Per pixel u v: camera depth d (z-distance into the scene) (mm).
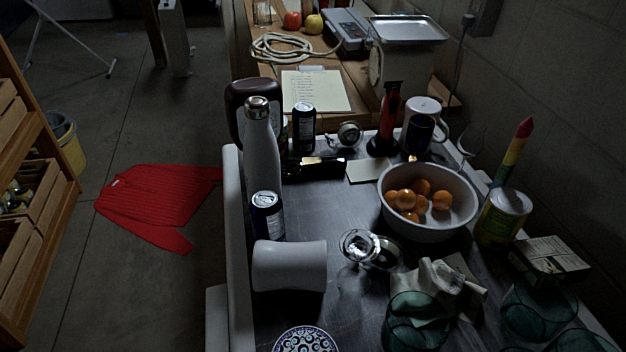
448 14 1205
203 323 1492
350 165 896
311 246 609
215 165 2236
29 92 1630
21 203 1632
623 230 717
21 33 3662
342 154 881
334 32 1415
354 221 768
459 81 1189
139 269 1672
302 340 551
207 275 1660
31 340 1420
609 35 699
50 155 1828
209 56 3399
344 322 602
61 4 3788
